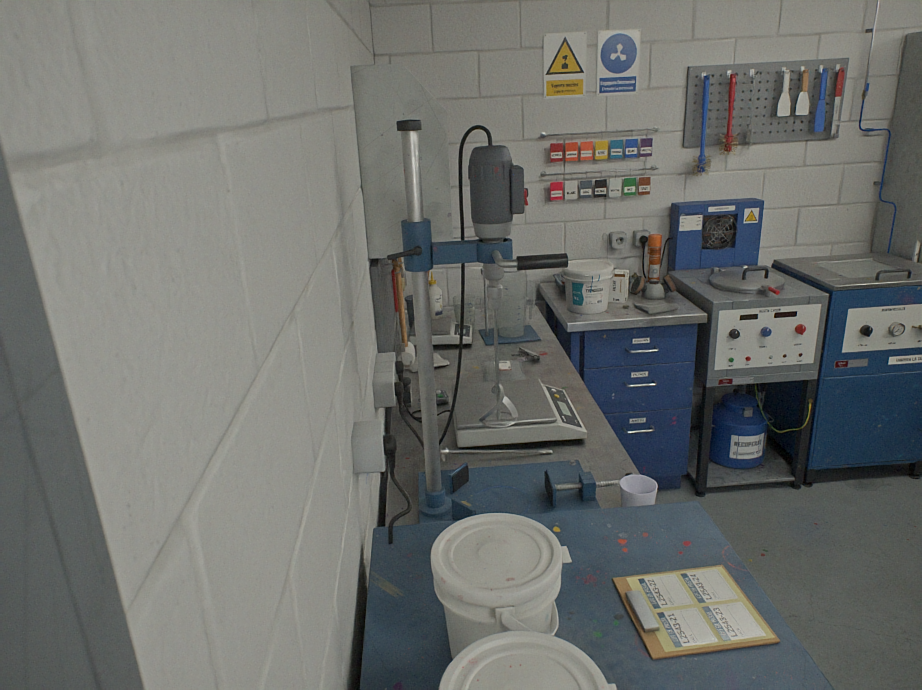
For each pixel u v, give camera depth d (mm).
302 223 858
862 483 3257
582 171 3334
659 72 3208
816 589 2600
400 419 2081
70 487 248
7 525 211
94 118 322
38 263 261
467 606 890
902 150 3292
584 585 1116
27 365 227
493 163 1310
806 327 2955
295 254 795
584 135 3278
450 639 963
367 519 1431
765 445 3326
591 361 2970
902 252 3336
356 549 1187
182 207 423
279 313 684
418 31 3071
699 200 3427
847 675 2226
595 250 3471
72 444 252
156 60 398
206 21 504
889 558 2749
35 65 269
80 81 305
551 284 3449
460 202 1422
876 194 3487
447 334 2655
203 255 457
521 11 3076
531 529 993
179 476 387
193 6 476
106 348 310
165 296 385
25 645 217
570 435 1887
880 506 3079
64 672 237
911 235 3269
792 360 3003
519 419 1871
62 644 237
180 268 412
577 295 2950
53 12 286
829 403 3102
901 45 3257
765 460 3372
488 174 1317
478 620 881
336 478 1002
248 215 586
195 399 422
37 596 224
